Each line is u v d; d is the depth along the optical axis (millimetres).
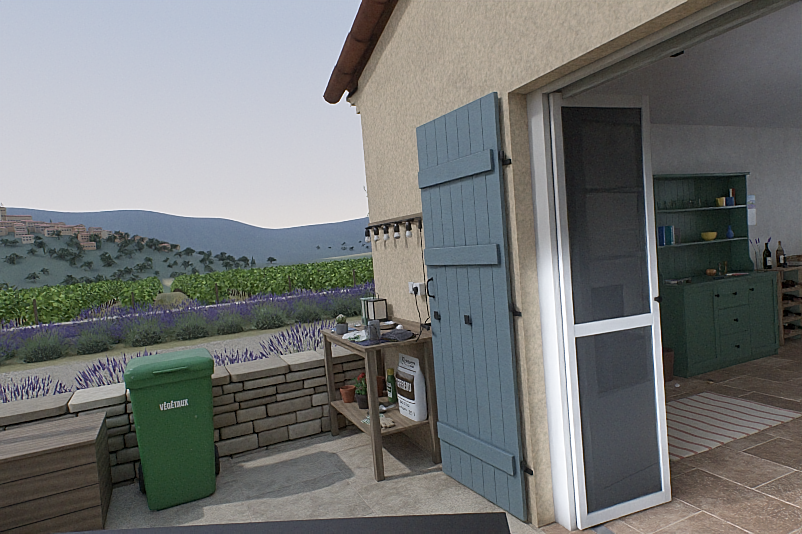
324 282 21766
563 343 2443
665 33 1789
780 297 5681
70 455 2737
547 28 2143
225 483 3310
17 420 3159
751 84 4007
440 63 2930
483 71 2568
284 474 3366
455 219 2795
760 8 1601
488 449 2705
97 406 3338
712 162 5574
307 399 3944
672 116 4910
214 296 17250
